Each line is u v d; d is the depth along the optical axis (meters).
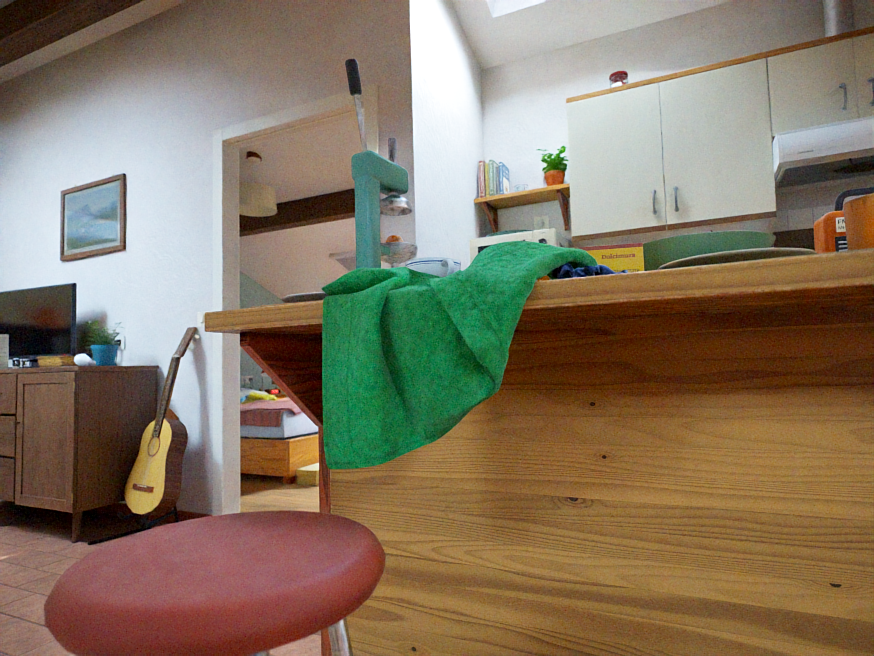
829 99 2.236
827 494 0.798
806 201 2.533
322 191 4.627
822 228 0.926
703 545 0.864
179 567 0.487
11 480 2.822
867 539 0.776
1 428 2.883
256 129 2.814
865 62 2.189
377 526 1.123
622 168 2.578
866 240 0.702
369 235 1.215
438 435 0.792
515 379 1.010
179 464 2.700
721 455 0.859
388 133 2.478
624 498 0.919
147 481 2.677
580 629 0.940
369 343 0.783
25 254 3.689
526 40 3.057
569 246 2.995
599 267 0.748
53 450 2.688
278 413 3.957
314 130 3.951
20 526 2.981
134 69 3.280
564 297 0.696
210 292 2.919
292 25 2.756
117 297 3.251
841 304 0.767
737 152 2.372
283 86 2.763
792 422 0.821
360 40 2.569
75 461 2.618
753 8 2.665
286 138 4.069
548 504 0.973
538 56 3.127
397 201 1.300
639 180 2.543
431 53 2.641
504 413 1.016
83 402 2.664
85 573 0.480
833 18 2.359
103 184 3.339
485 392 0.716
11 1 3.188
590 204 2.635
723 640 0.847
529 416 0.996
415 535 1.084
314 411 1.150
